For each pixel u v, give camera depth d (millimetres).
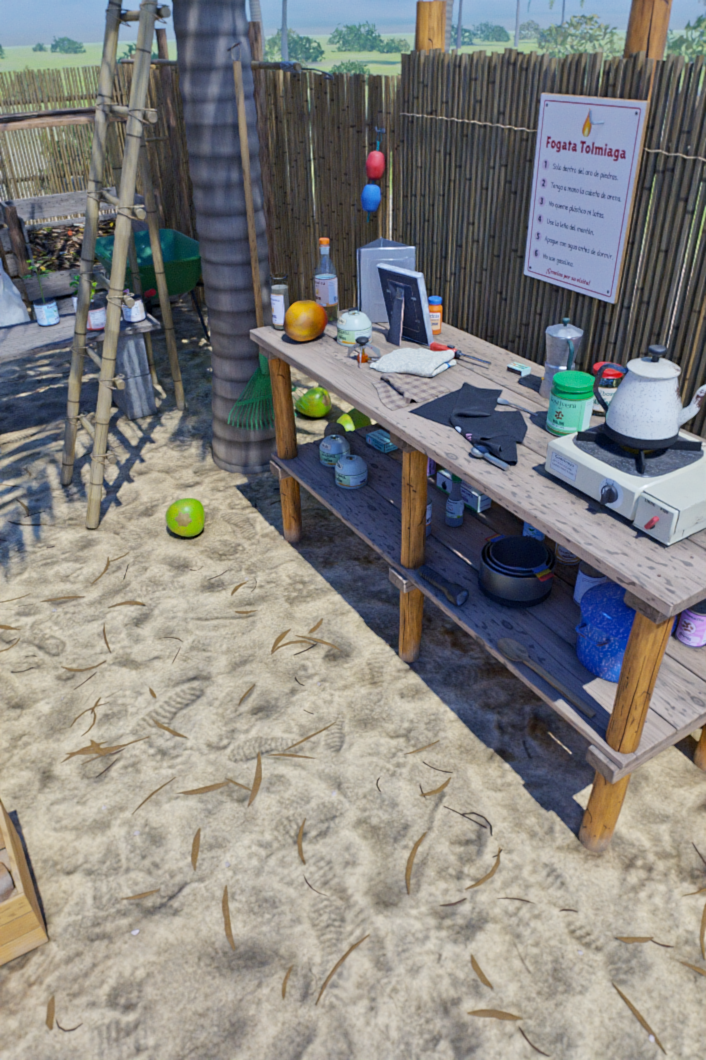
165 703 2202
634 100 1676
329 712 2161
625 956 1570
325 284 2429
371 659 2339
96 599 2610
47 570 2760
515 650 1829
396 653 2358
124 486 3259
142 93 2345
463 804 1896
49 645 2417
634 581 1319
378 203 3116
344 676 2280
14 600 2612
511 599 1947
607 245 1864
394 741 2066
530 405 1925
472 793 1925
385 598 2583
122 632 2464
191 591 2636
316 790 1937
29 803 1918
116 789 1955
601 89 1756
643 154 1717
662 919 1633
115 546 2881
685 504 1354
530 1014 1482
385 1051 1433
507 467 1640
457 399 1957
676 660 1799
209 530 2955
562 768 1980
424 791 1930
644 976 1533
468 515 2345
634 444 1470
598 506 1519
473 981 1539
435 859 1768
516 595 1936
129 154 2411
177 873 1755
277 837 1829
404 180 2508
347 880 1729
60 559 2816
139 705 2197
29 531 2976
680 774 1958
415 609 2205
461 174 2262
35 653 2386
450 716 2141
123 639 2437
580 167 1857
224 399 3196
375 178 3063
